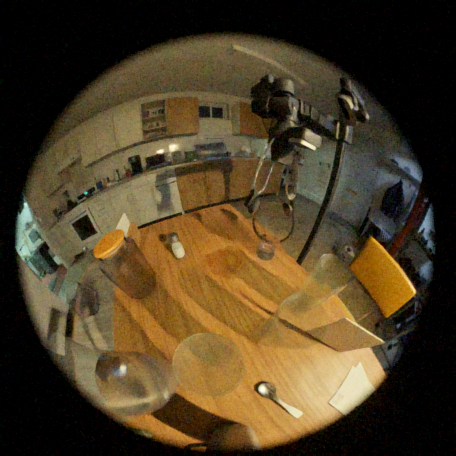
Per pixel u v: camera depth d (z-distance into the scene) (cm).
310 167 235.5
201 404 8.4
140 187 139.9
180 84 72.9
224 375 13.6
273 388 10.2
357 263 34.5
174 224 50.7
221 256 36.1
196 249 38.7
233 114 157.4
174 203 182.7
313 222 186.9
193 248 39.1
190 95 107.7
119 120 72.5
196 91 104.1
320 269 112.1
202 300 26.0
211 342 18.9
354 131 82.0
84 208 102.2
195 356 16.4
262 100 13.4
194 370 14.1
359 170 122.0
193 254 37.1
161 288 28.0
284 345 17.1
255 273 31.3
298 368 12.5
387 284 17.8
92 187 120.8
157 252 37.9
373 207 121.2
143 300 24.8
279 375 12.4
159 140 147.9
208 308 24.6
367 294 72.5
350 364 8.0
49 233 59.4
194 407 7.7
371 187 111.1
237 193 226.9
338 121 18.4
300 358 14.1
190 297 26.5
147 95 74.1
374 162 80.4
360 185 134.6
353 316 62.4
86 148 65.3
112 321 18.5
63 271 96.0
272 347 17.2
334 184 37.2
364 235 142.0
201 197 199.9
